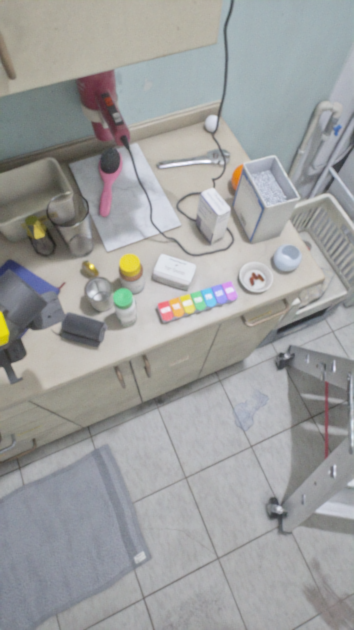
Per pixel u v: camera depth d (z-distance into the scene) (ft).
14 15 1.253
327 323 5.991
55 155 3.275
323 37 3.401
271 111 3.965
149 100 3.238
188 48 1.607
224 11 2.823
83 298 2.863
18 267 2.882
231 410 5.399
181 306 2.776
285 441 5.262
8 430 3.410
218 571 4.637
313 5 3.079
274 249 3.098
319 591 4.602
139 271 2.658
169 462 5.101
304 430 5.330
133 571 4.606
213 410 5.389
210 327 2.895
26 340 2.718
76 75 1.513
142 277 2.726
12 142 3.058
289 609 4.515
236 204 3.151
